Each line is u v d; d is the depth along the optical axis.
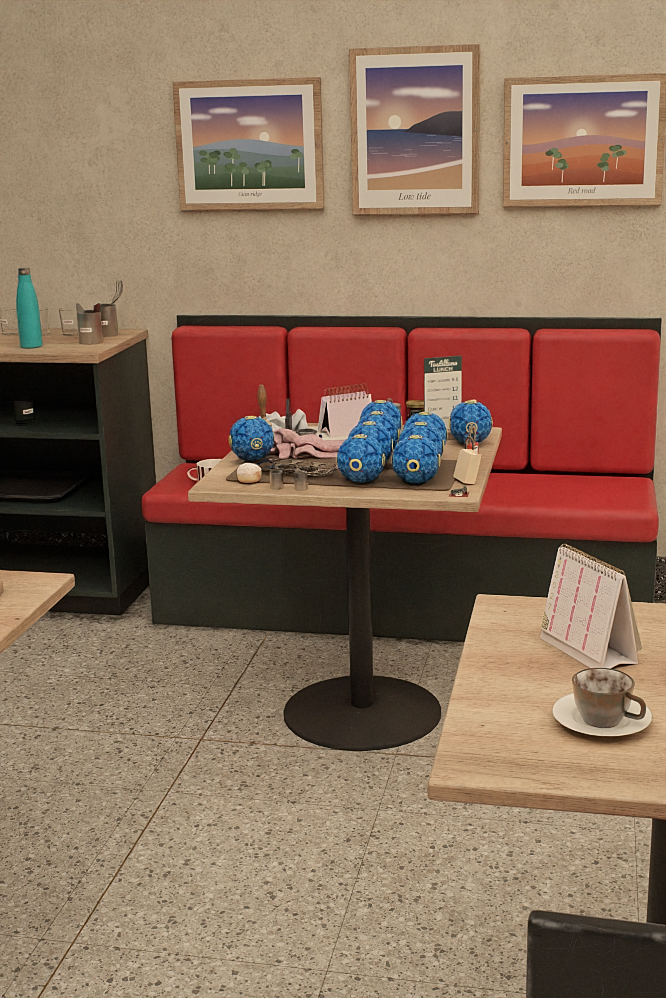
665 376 4.039
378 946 2.540
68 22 4.081
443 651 3.896
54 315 4.397
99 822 3.010
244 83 4.004
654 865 2.042
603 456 4.036
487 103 3.898
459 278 4.077
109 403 4.045
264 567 4.018
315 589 4.006
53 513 4.130
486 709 1.907
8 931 2.618
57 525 4.625
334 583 3.986
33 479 4.446
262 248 4.177
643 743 1.794
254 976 2.462
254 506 3.920
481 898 2.684
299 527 3.918
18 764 3.289
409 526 3.836
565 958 1.246
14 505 4.187
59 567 4.420
